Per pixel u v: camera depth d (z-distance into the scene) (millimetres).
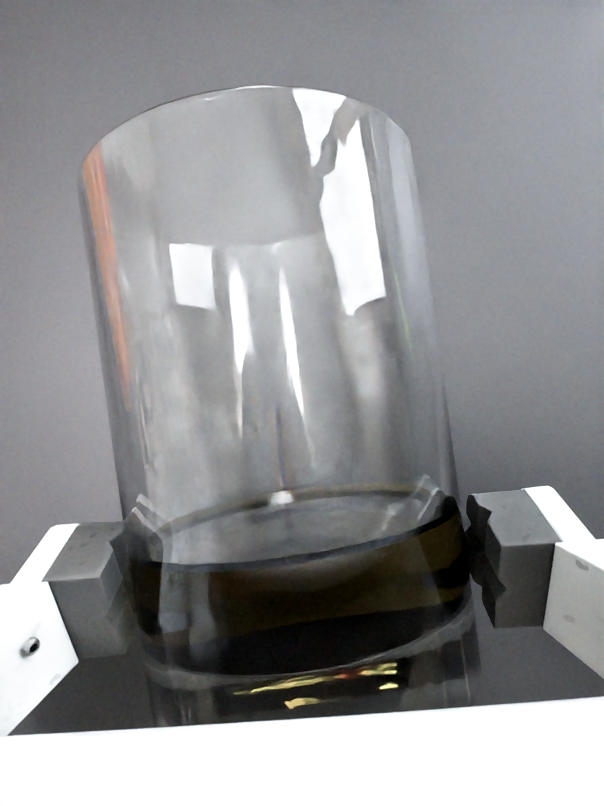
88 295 145
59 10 150
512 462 139
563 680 135
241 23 149
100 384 143
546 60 145
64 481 142
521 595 81
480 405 140
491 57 146
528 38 146
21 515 142
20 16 151
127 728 138
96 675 139
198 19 149
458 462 139
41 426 143
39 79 149
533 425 139
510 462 139
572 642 79
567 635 79
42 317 145
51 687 81
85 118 148
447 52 146
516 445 139
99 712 138
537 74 145
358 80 146
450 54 146
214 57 148
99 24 150
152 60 149
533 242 142
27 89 149
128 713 138
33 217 147
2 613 73
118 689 138
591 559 72
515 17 146
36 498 142
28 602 76
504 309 141
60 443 143
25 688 77
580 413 139
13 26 151
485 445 139
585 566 72
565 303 141
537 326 141
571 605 77
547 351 140
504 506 86
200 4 149
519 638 136
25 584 78
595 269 141
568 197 143
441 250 143
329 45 147
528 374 140
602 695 135
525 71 145
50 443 143
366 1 148
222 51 148
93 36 150
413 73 146
